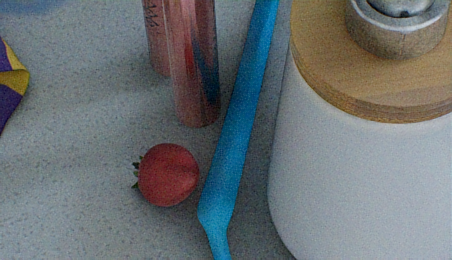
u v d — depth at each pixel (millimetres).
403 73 341
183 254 441
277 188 409
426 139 349
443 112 341
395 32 333
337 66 343
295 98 364
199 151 466
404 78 340
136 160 465
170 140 470
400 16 334
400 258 397
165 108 479
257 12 494
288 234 415
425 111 337
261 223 447
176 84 452
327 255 404
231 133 451
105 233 447
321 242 401
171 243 444
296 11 355
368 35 339
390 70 341
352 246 394
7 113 478
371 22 334
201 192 445
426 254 400
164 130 473
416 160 356
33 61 495
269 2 491
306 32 350
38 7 510
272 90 482
